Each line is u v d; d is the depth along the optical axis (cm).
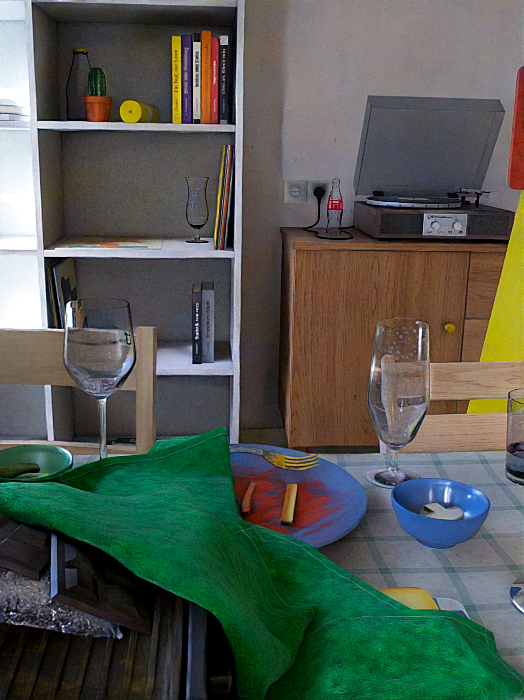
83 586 44.1
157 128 222.4
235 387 244.2
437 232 231.5
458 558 72.2
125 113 232.7
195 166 260.5
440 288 234.4
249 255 271.7
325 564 66.5
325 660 54.5
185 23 246.3
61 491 53.5
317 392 240.4
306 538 72.8
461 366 115.9
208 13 226.7
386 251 230.3
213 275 270.6
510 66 260.8
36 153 221.9
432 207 232.3
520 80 158.0
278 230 270.1
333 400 241.5
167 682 40.7
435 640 55.3
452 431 113.8
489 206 248.9
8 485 53.3
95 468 83.4
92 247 231.9
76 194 260.1
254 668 45.7
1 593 41.7
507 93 263.1
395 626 56.6
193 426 284.8
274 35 253.1
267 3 250.4
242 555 59.9
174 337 275.5
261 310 277.1
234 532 67.4
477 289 235.3
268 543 68.8
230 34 250.2
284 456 89.2
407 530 73.0
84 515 50.6
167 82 252.8
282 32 253.0
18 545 45.8
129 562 47.9
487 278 234.6
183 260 268.5
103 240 249.0
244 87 256.8
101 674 41.1
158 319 273.4
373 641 55.1
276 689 53.1
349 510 77.5
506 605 64.8
